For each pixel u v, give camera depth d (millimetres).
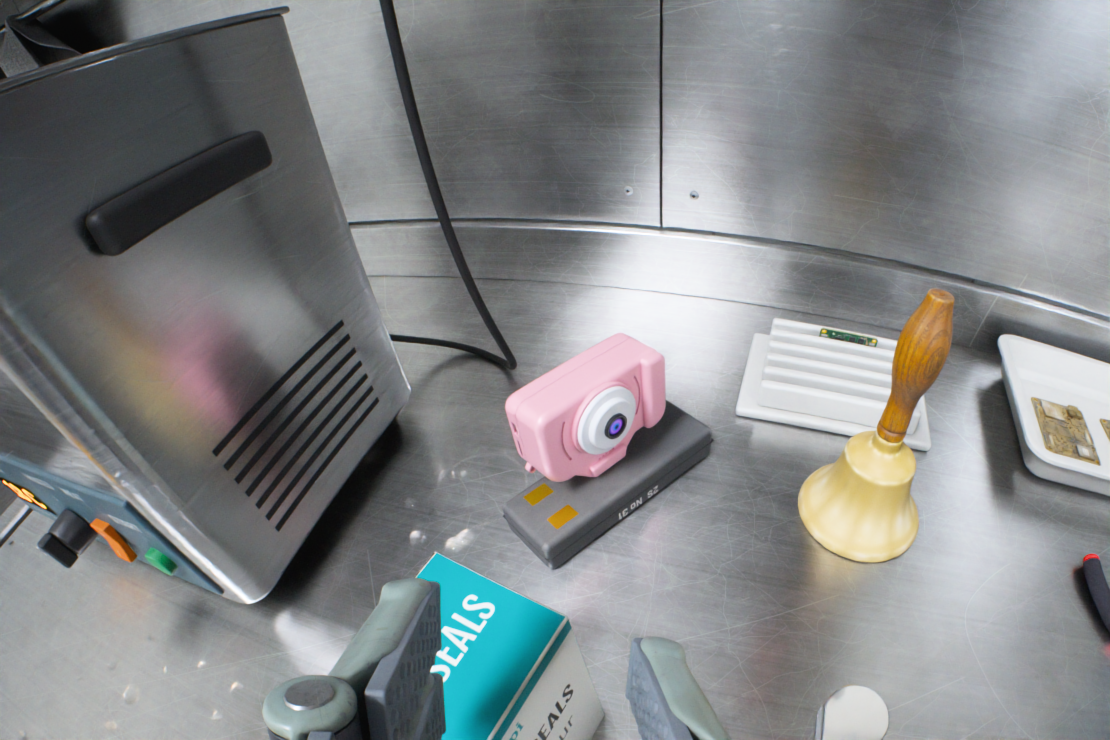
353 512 334
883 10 287
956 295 441
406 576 305
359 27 340
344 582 300
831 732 239
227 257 199
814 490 338
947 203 390
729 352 450
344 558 311
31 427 155
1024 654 281
